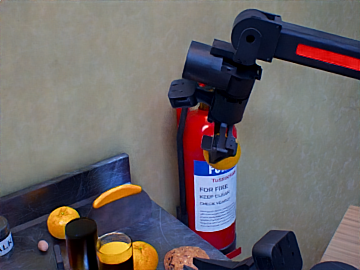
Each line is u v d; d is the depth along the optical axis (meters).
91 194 1.235
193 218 1.330
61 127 1.161
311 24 1.557
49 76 1.103
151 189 1.384
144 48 1.225
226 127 0.894
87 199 1.230
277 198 1.739
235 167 1.306
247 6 1.378
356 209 1.194
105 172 1.238
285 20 1.483
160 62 1.267
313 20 1.556
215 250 1.058
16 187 1.141
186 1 1.254
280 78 1.551
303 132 1.707
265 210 1.721
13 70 1.051
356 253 1.056
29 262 1.041
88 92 1.173
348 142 1.893
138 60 1.226
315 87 1.668
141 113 1.283
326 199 1.929
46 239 1.107
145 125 1.302
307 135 1.726
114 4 1.140
